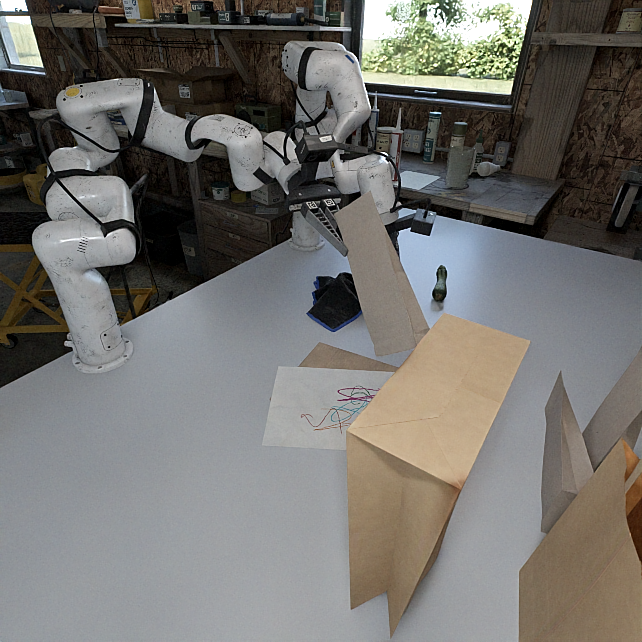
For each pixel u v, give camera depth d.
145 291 2.748
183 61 3.080
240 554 0.614
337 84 1.029
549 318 1.140
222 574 0.591
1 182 4.402
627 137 1.865
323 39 2.434
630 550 0.350
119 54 3.419
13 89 4.557
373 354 1.000
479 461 0.755
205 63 2.977
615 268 1.394
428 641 0.530
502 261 1.422
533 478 0.728
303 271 1.338
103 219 0.818
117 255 0.823
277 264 1.375
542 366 0.975
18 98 4.295
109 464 0.736
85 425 0.807
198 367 0.951
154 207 3.852
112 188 0.855
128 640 0.526
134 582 0.581
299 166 0.880
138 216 2.467
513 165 2.111
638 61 1.741
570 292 1.258
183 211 3.659
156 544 0.624
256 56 2.726
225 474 0.724
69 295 0.839
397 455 0.335
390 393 0.391
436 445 0.343
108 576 0.586
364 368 0.951
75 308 0.855
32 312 2.752
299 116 1.246
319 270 1.346
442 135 2.296
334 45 1.114
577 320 1.135
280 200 2.689
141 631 0.534
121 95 0.879
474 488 0.710
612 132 1.887
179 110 2.703
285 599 0.567
